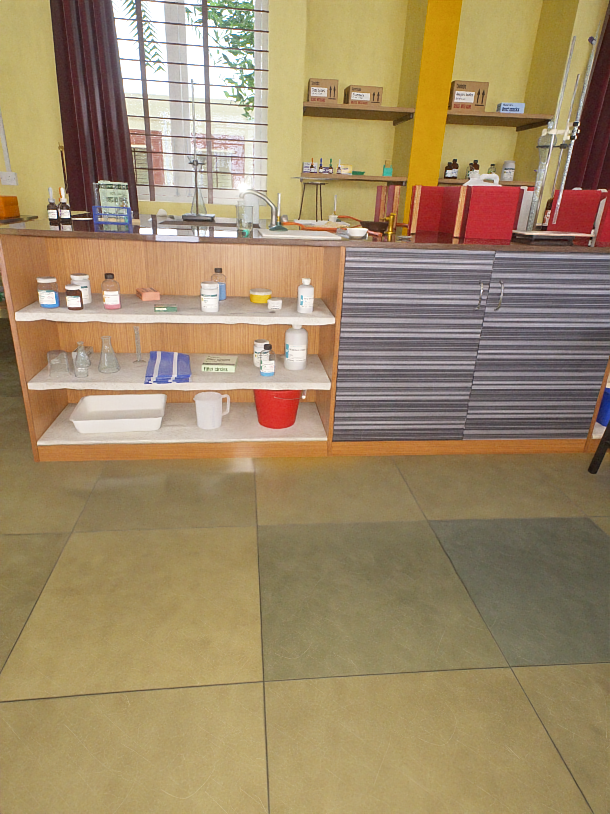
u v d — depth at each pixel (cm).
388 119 442.6
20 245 194.1
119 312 194.9
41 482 196.3
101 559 157.4
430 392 217.5
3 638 129.7
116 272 225.4
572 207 246.4
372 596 147.2
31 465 207.7
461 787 101.5
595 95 400.2
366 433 221.6
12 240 187.6
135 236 181.3
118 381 203.2
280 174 406.6
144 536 168.3
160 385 203.9
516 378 219.3
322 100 401.1
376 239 200.6
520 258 200.1
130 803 96.7
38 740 106.8
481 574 157.8
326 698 117.3
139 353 238.3
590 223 245.0
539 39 434.7
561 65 404.8
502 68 445.4
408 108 400.0
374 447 225.0
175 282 229.5
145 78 376.5
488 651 131.3
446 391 218.1
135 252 223.1
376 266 195.3
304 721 112.1
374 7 419.5
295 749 106.6
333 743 108.1
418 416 221.2
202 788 99.3
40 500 185.3
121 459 214.3
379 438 223.2
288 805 97.2
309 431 225.7
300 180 413.5
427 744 108.8
